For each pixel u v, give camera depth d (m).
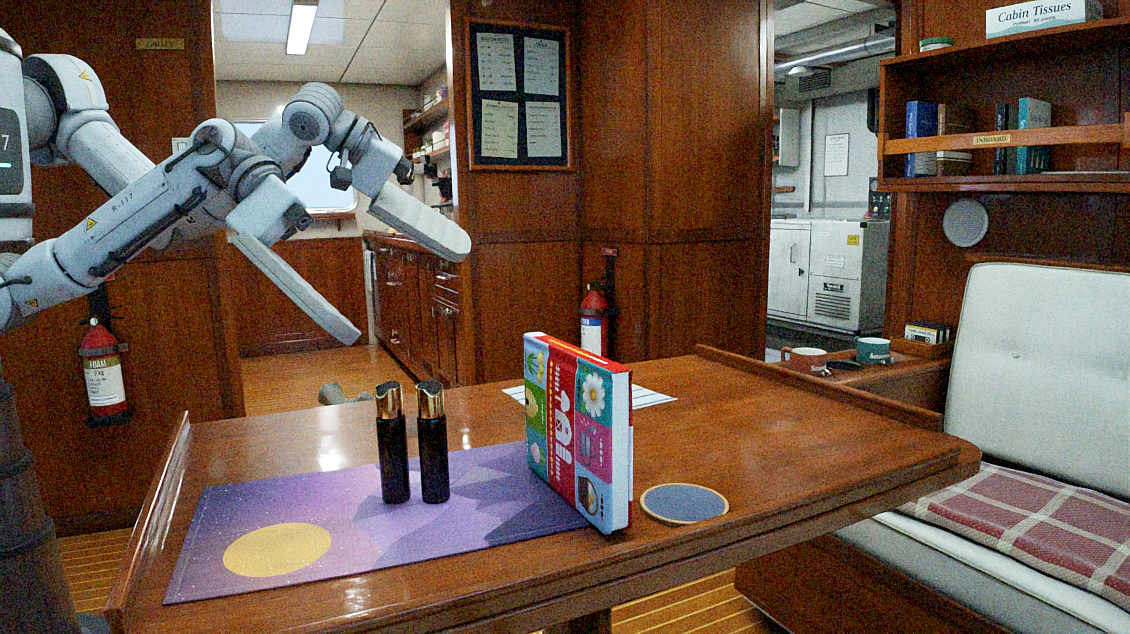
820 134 4.696
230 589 0.511
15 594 0.960
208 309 2.073
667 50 2.087
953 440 0.804
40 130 1.005
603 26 2.288
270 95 4.455
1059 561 0.904
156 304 2.001
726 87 2.211
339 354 4.714
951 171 1.433
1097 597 0.841
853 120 4.404
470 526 0.620
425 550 0.576
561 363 0.650
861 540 1.211
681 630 1.525
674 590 1.695
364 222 4.886
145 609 0.480
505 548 0.582
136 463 2.044
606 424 0.570
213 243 2.044
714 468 0.750
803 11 3.097
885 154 1.504
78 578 1.724
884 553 1.160
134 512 2.053
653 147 2.123
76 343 1.912
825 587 1.291
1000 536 0.986
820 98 4.652
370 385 3.834
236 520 0.634
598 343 2.384
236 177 0.715
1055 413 1.200
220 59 3.719
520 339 2.578
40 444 1.904
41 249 0.717
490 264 2.471
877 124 4.065
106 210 0.721
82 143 1.033
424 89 4.737
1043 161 1.279
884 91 1.498
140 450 2.044
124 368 1.986
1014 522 1.036
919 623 1.079
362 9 2.970
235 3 2.740
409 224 0.921
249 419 0.968
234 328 2.112
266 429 0.921
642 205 2.172
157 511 0.631
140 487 2.060
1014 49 1.254
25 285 0.710
